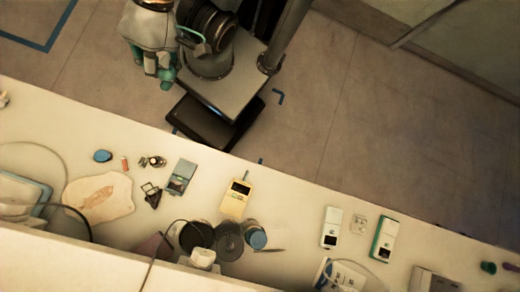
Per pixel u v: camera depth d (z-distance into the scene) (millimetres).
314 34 1968
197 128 1410
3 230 296
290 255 807
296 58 1904
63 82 1502
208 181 772
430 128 2135
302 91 1882
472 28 1766
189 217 747
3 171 621
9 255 294
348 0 1803
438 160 2115
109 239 690
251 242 614
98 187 686
